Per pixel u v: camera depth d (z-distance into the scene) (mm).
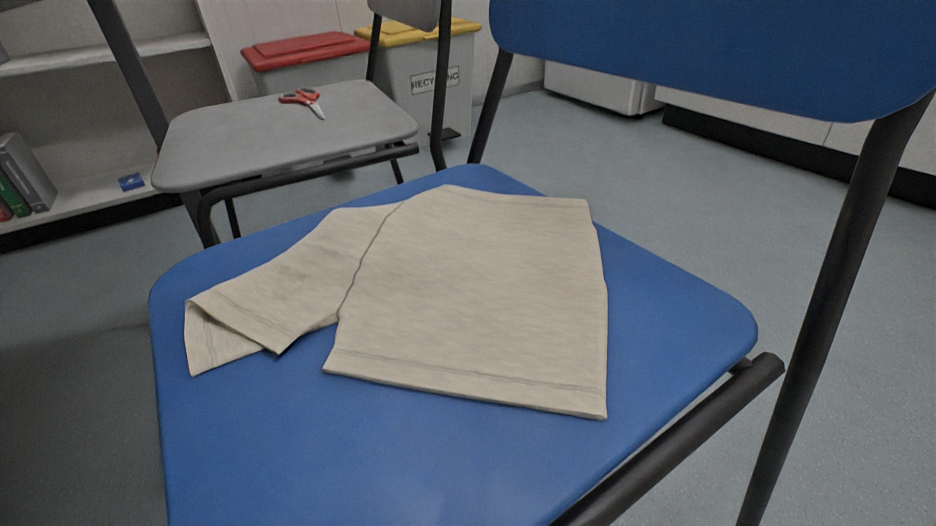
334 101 858
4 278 1264
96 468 761
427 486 244
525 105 2133
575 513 241
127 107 1532
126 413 849
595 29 399
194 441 277
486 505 233
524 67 2226
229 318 350
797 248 1099
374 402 291
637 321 332
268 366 323
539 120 1955
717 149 1588
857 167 281
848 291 296
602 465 246
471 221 452
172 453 272
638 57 371
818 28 270
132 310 1101
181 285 412
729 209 1265
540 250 405
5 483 754
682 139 1681
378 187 1544
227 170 625
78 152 1527
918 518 611
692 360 299
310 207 1465
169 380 319
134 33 1448
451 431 270
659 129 1776
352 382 306
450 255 383
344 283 369
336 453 264
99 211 1443
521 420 272
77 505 712
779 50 288
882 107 255
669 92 1669
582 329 322
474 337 325
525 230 433
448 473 249
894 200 1238
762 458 406
